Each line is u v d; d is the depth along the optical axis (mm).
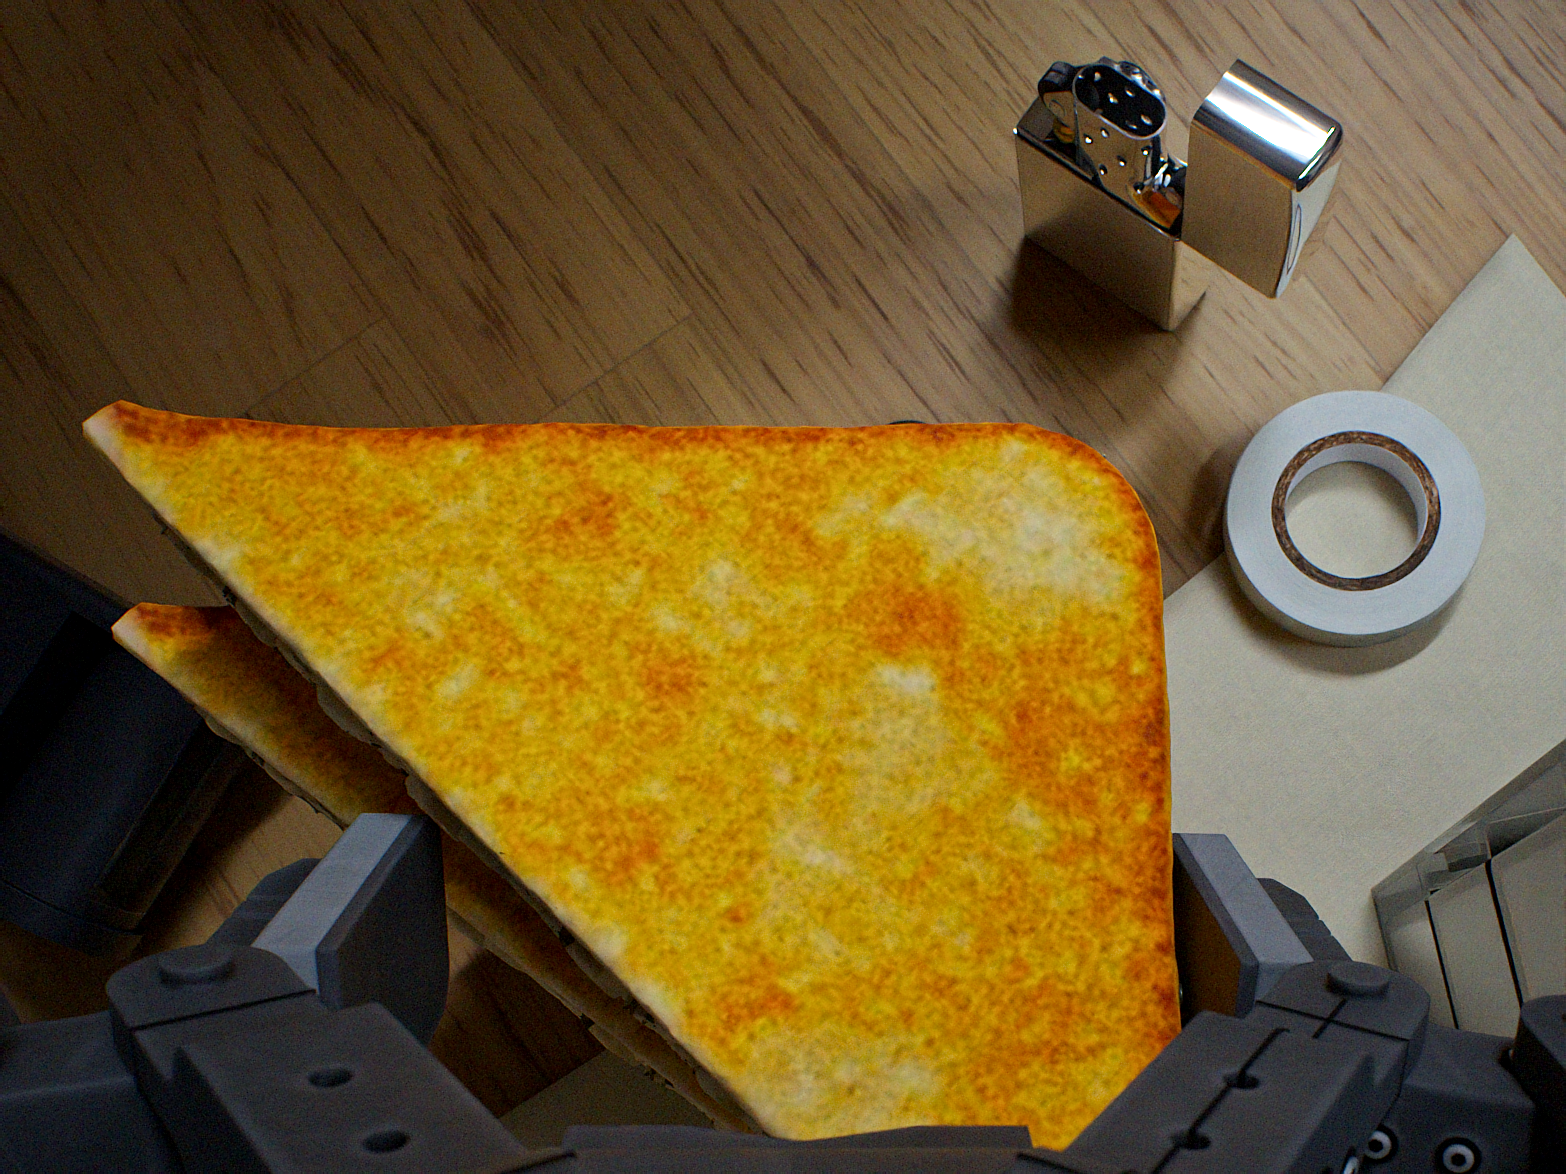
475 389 317
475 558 157
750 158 320
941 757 156
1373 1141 129
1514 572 299
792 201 318
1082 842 155
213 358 321
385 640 153
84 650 287
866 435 165
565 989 171
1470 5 316
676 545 159
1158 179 275
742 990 148
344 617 154
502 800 149
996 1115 149
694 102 322
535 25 327
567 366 316
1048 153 279
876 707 157
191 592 314
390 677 152
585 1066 296
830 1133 147
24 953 306
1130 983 152
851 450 164
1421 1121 128
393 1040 102
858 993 150
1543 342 304
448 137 324
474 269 320
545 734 151
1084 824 156
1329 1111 102
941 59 321
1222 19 318
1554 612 298
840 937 151
